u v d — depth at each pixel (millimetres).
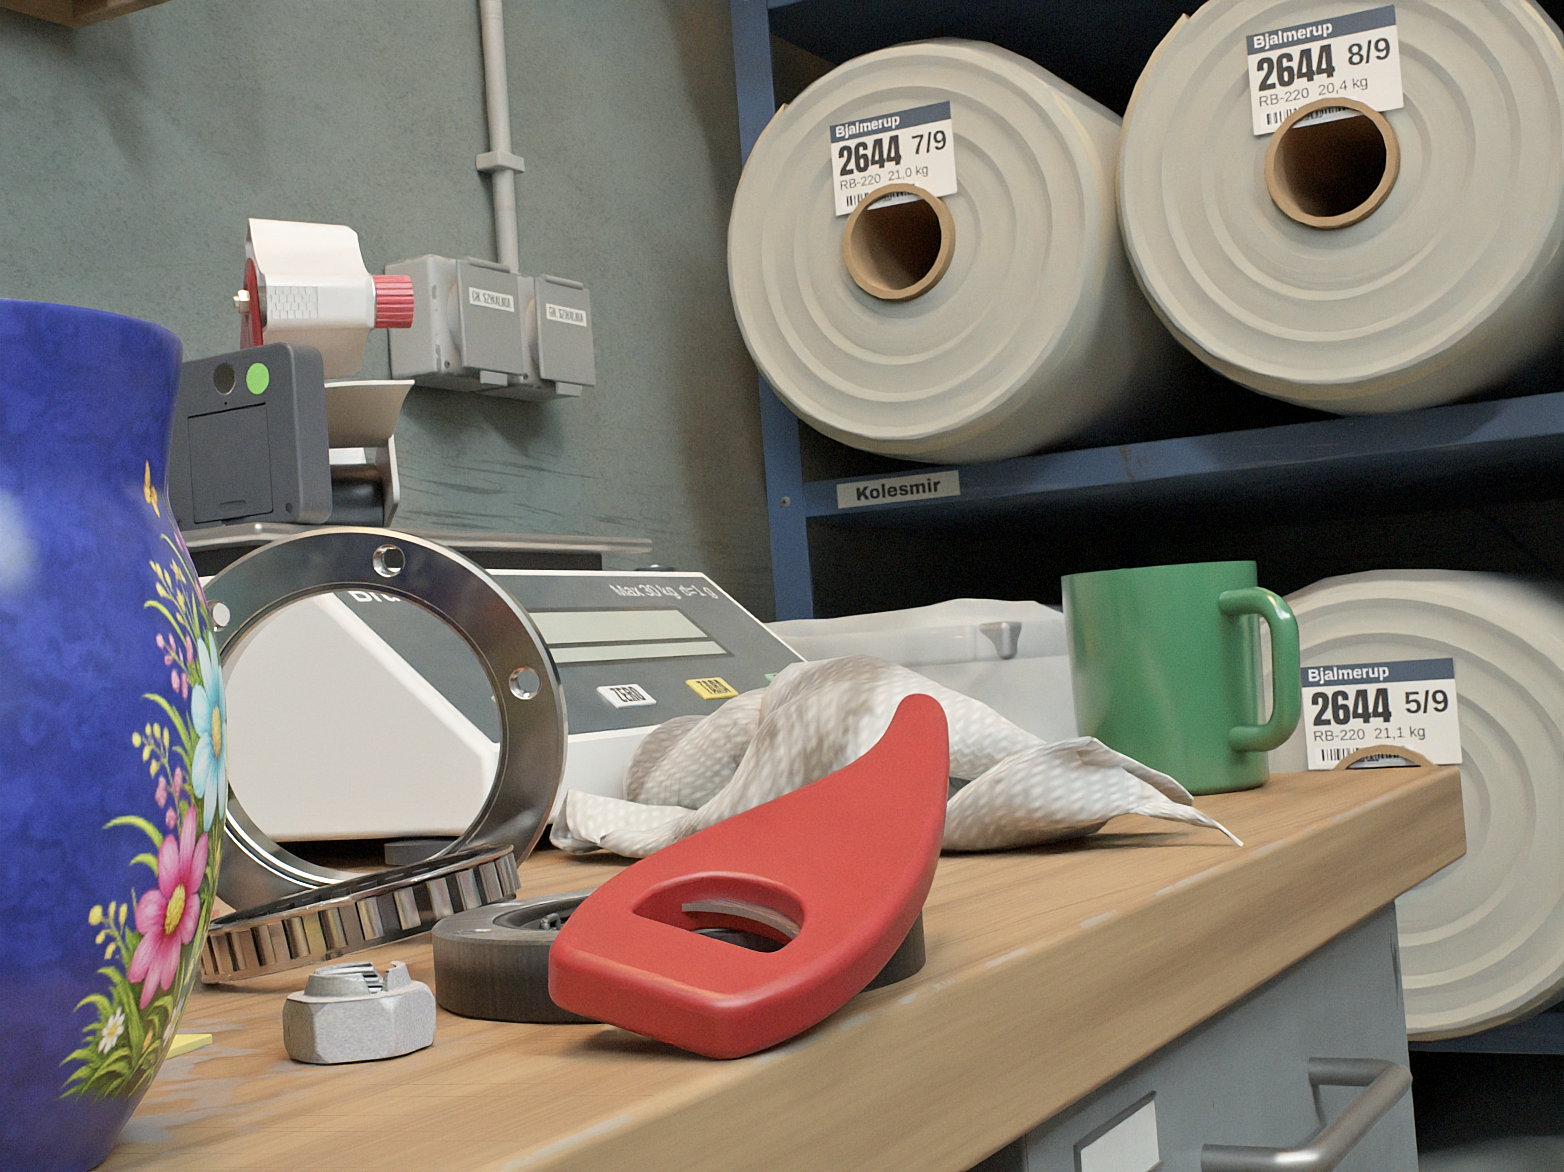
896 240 1618
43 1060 268
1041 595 2424
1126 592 835
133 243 1194
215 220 1256
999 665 1420
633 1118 307
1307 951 649
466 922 430
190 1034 396
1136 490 1690
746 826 402
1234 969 578
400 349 1384
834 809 412
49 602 267
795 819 407
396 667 754
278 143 1313
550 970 353
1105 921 491
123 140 1195
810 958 351
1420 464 1632
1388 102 1365
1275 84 1401
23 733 261
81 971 269
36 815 262
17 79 1129
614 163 1668
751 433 1832
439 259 1379
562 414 1570
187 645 289
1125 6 1810
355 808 761
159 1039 290
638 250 1689
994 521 1959
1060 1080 456
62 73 1158
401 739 751
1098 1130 540
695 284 1767
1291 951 632
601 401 1620
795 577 1728
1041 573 2430
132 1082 287
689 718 795
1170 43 1440
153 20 1224
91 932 269
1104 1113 549
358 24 1394
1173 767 829
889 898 375
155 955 282
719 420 1783
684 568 1710
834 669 704
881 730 666
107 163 1182
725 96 1844
